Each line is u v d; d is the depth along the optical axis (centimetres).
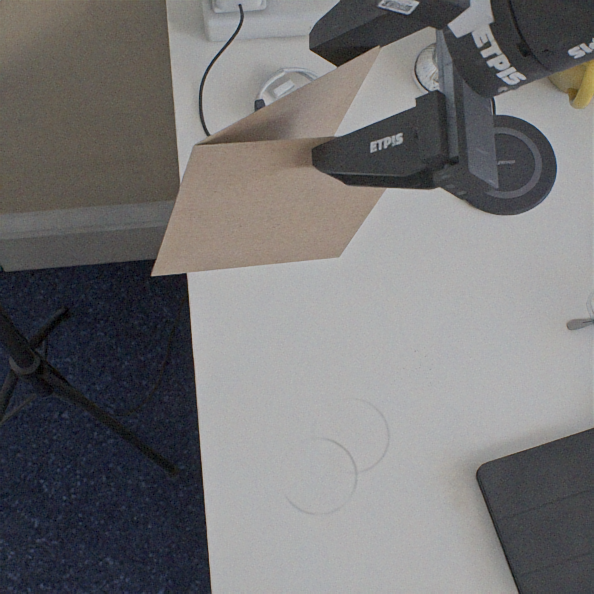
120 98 136.4
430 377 98.7
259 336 99.3
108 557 165.6
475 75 57.0
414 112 58.8
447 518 95.0
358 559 93.7
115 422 154.2
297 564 93.4
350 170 60.7
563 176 105.0
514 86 57.7
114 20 121.1
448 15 53.1
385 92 107.1
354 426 97.1
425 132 57.1
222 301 100.2
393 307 100.6
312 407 97.5
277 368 98.5
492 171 57.4
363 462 96.2
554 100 107.4
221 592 92.6
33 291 177.7
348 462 96.2
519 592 93.0
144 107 139.0
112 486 168.8
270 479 95.5
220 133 60.9
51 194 158.9
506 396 98.4
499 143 104.8
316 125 70.2
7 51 124.5
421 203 103.7
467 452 96.8
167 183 159.4
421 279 101.5
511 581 93.6
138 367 174.5
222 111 105.9
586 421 97.9
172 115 141.6
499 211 102.8
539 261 102.4
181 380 174.1
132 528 167.0
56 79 130.9
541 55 55.1
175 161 153.4
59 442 170.5
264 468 95.8
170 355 175.2
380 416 97.5
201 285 100.6
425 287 101.2
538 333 100.3
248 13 105.1
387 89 107.2
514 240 102.9
